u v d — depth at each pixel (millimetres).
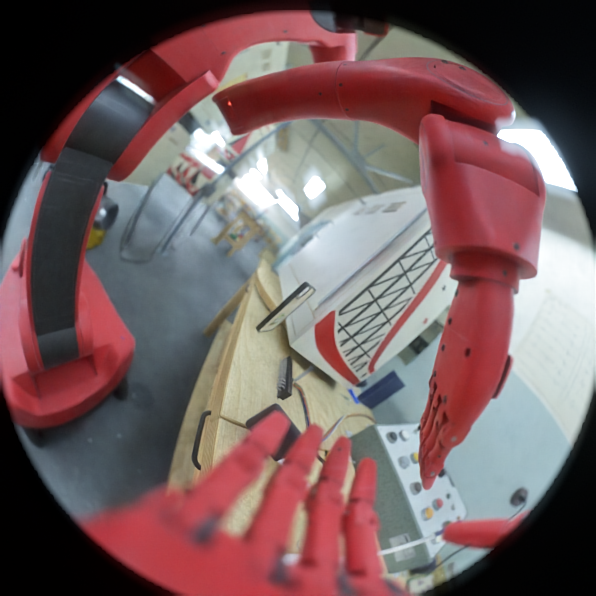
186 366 910
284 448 164
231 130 171
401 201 458
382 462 238
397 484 186
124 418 416
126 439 362
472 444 271
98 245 679
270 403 254
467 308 75
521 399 205
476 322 63
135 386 558
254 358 309
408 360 664
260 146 1442
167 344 887
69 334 152
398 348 441
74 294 149
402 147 1338
